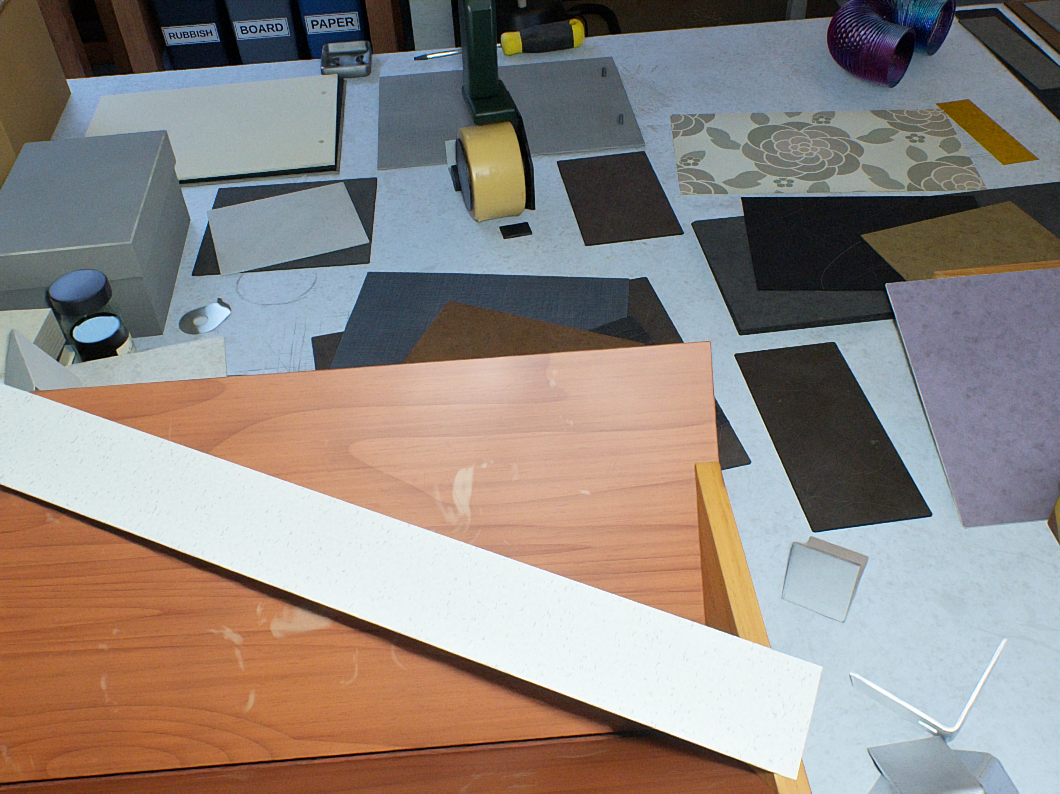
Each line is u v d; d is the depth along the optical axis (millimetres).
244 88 1203
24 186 875
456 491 480
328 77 1216
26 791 469
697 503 482
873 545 675
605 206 993
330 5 2657
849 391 783
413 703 484
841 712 587
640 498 483
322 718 483
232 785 449
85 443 453
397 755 506
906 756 539
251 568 416
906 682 599
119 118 1158
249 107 1166
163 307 882
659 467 482
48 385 649
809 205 963
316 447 478
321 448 478
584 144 1082
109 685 480
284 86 1203
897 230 924
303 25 2700
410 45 3274
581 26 1250
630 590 485
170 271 915
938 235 915
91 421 460
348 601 407
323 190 1034
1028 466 702
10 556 476
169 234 925
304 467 478
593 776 414
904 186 1001
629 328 850
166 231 917
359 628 482
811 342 832
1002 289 770
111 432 457
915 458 732
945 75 1176
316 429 477
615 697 382
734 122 1112
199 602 479
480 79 915
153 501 435
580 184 1025
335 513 430
